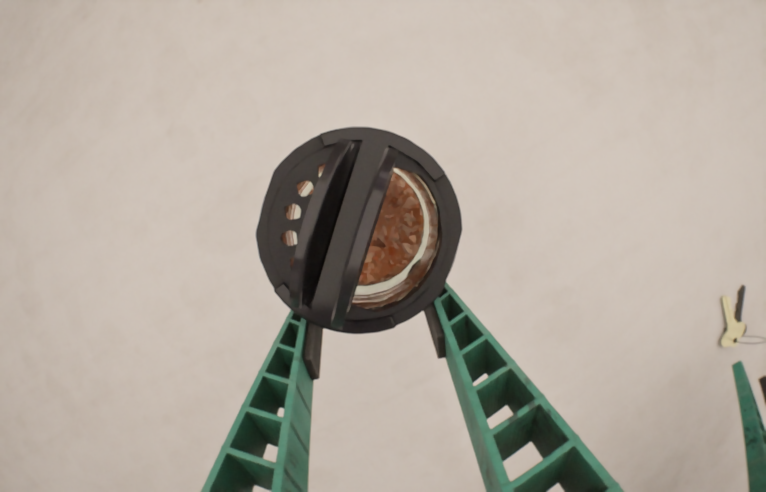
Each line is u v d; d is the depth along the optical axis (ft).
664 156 0.654
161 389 0.660
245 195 0.629
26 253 0.616
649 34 0.625
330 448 0.687
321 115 0.621
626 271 0.675
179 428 0.671
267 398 0.233
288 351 0.257
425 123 0.630
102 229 0.621
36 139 0.591
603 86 0.634
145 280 0.636
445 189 0.247
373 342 0.666
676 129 0.650
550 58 0.625
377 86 0.620
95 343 0.644
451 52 0.618
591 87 0.634
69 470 0.676
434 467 0.702
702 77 0.640
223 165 0.622
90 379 0.652
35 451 0.667
